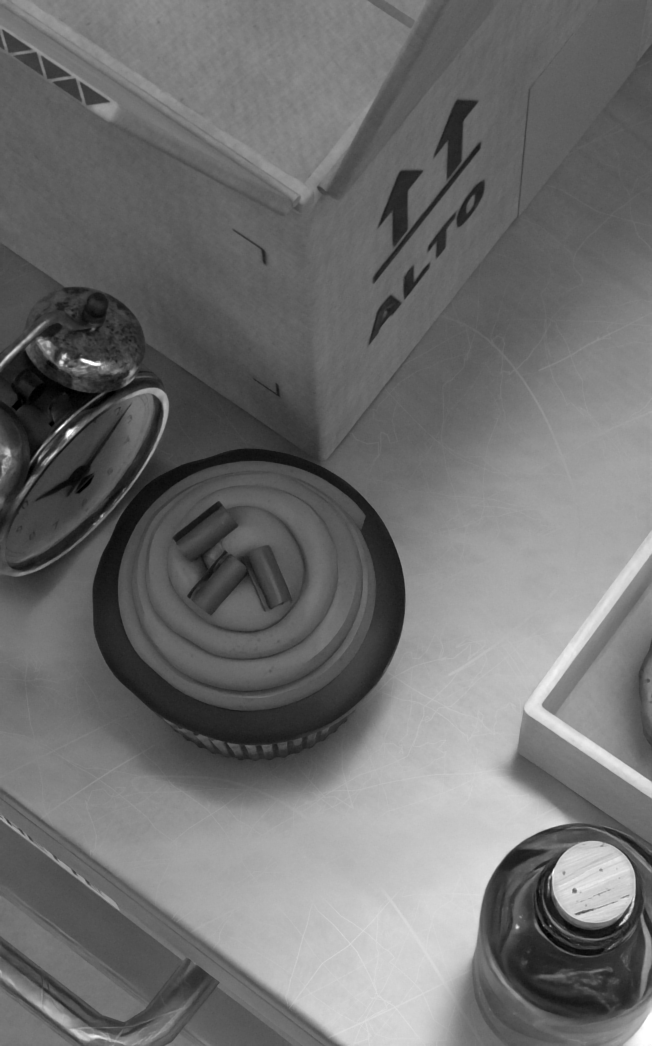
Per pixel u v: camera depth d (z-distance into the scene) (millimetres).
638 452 618
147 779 601
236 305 561
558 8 556
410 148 527
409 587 611
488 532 614
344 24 639
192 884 595
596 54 602
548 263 629
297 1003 589
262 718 566
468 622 609
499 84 552
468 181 577
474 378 623
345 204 513
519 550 613
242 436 620
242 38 638
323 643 556
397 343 608
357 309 563
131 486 617
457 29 457
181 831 598
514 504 615
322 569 554
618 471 617
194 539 546
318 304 537
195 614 554
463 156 562
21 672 607
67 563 613
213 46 638
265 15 639
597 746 566
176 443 619
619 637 604
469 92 538
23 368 563
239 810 599
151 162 522
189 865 596
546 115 597
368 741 603
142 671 569
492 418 620
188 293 575
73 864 626
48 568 612
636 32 621
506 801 599
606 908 490
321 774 601
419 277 589
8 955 690
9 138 563
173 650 558
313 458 618
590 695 601
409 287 587
